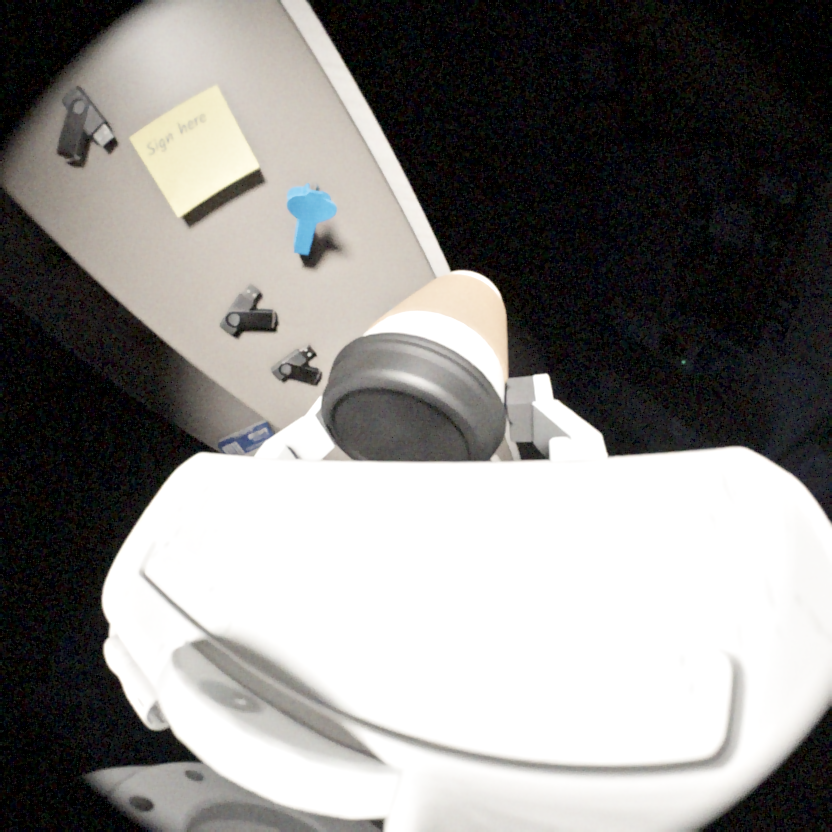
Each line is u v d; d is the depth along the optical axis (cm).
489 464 6.0
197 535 6.3
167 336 20.2
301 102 14.0
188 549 6.0
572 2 55.9
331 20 47.7
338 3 43.5
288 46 10.5
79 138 7.1
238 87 11.2
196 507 7.3
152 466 80.4
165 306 18.7
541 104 96.3
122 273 15.0
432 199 114.6
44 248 21.5
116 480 73.3
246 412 63.4
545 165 121.9
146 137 9.9
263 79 11.6
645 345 215.5
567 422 7.2
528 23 63.6
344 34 53.2
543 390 8.6
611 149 109.1
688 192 91.7
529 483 5.2
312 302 25.7
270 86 12.2
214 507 7.1
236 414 62.3
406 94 77.9
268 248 20.7
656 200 110.6
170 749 149.5
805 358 99.1
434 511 5.4
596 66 77.1
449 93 82.4
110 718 113.5
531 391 8.8
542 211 141.4
